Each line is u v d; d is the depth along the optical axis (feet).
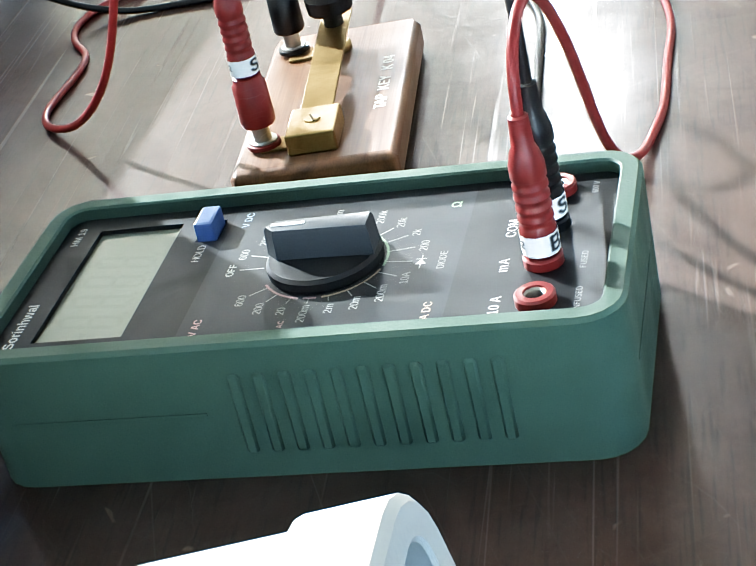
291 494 1.445
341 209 1.605
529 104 1.427
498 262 1.458
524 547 1.323
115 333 1.501
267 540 0.676
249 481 1.474
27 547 1.459
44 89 2.382
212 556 0.681
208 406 1.447
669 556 1.279
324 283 1.470
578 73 1.552
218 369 1.424
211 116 2.177
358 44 2.160
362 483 1.438
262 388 1.422
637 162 1.534
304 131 1.902
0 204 2.079
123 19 2.564
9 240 1.987
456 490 1.402
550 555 1.308
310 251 1.503
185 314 1.494
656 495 1.343
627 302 1.353
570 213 1.506
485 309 1.397
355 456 1.445
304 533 0.658
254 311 1.473
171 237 1.639
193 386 1.439
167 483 1.497
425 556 0.677
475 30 2.240
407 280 1.464
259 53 2.330
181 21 2.503
